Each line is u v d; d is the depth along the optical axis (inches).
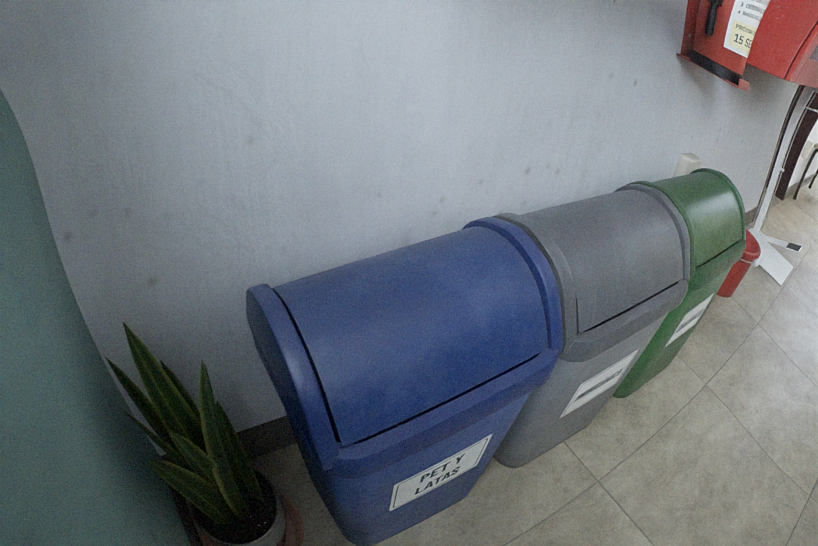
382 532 26.25
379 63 19.46
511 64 23.07
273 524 22.99
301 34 16.77
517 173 28.47
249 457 31.61
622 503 30.63
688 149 39.14
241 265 22.08
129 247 18.01
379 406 17.30
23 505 7.10
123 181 16.15
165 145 16.46
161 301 20.58
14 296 9.56
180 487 17.69
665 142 35.96
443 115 23.03
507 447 31.50
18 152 11.31
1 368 7.88
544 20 22.13
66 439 10.64
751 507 28.32
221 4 14.02
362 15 17.53
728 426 35.91
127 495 14.92
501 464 33.53
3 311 8.66
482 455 25.51
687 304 30.54
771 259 60.84
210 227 19.94
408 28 18.99
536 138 27.47
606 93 28.24
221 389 26.20
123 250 17.89
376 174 23.17
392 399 17.55
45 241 13.68
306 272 24.55
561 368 24.12
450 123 23.56
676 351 39.69
